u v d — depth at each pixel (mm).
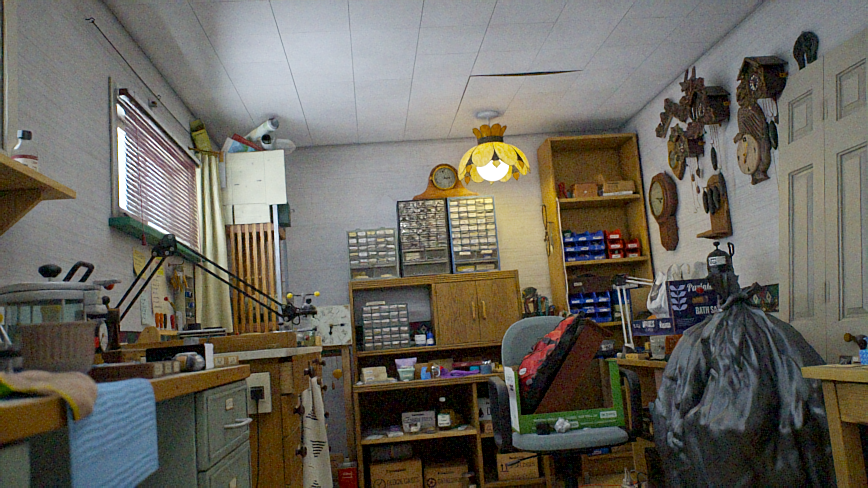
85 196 2393
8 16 1920
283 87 3725
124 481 865
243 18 2924
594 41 3455
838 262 2561
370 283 4455
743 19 3341
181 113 3773
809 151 2786
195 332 2265
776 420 2076
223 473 1485
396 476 4106
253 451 2132
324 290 4723
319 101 3981
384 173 4864
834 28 2724
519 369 3180
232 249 4020
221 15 2884
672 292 3571
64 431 1331
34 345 920
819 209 2693
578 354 3051
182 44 3122
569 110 4517
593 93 4225
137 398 938
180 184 3463
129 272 2780
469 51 3451
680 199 4141
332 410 4622
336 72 3580
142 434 945
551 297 4838
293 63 3425
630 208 4825
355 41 3234
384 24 3084
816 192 2720
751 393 2085
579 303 4554
